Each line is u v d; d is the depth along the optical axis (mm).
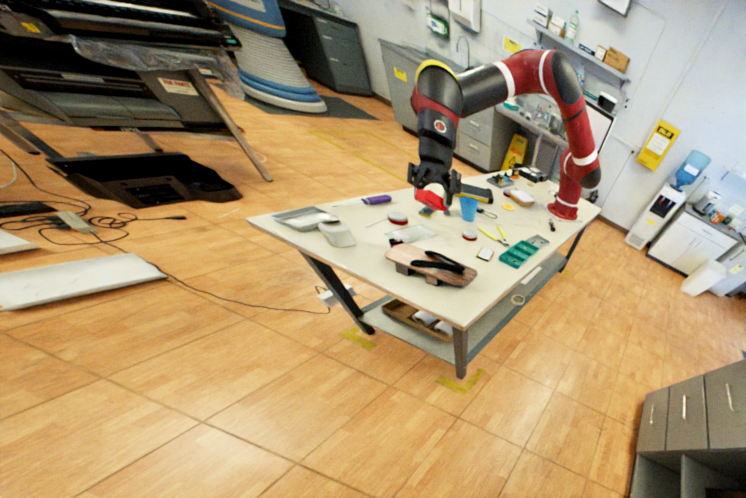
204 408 865
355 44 2861
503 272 874
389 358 1211
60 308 893
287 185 1707
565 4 2146
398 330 1120
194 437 814
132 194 1187
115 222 1147
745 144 2421
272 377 992
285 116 2257
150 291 1026
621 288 2517
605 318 2084
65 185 1170
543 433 1255
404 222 832
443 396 1190
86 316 905
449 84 507
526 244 1031
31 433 705
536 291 1672
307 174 1858
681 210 2939
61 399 763
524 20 2307
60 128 1349
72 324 878
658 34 2092
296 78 2232
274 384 980
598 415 1444
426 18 2537
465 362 1090
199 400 874
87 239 1062
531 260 989
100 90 1059
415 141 2959
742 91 2169
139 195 1269
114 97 1078
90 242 1059
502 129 2737
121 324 926
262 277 1235
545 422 1296
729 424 888
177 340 957
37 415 729
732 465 938
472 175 2938
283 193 1646
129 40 1018
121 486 704
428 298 679
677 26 2026
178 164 1386
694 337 2428
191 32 1136
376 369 1156
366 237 739
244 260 1257
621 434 1420
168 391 860
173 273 1100
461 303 711
